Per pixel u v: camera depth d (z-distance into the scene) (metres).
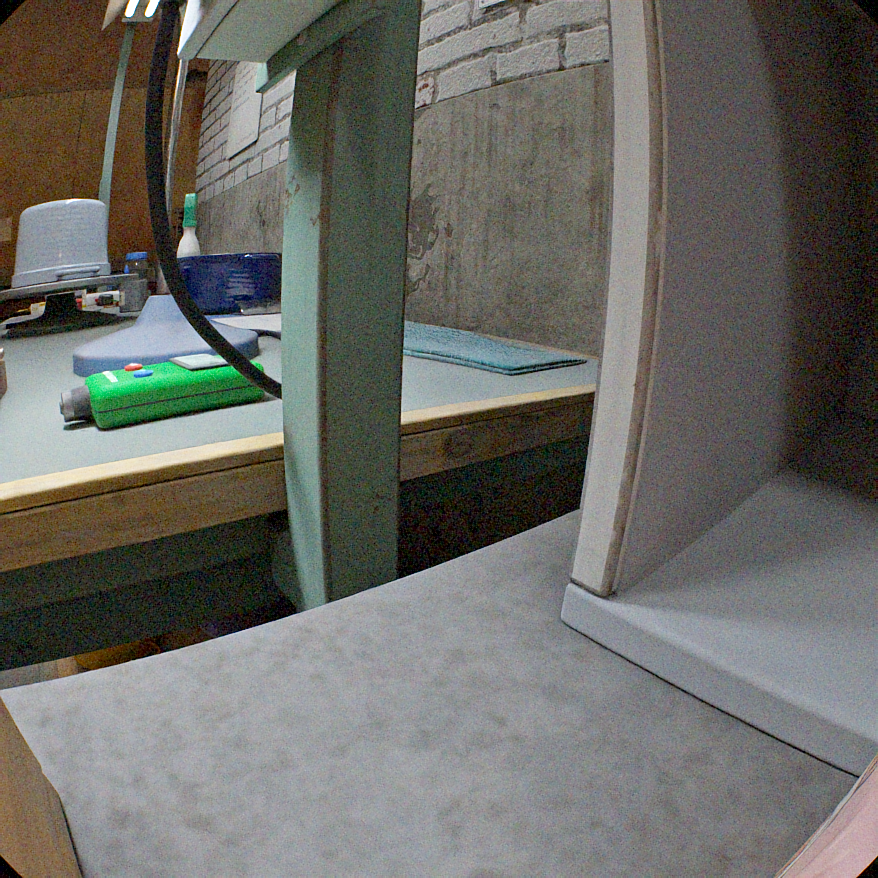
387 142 0.187
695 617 0.104
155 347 0.384
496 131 0.626
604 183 0.524
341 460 0.215
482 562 0.150
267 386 0.231
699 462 0.124
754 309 0.129
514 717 0.093
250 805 0.067
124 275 0.798
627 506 0.105
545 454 0.421
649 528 0.113
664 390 0.101
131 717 0.080
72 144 3.342
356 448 0.218
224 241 1.539
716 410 0.123
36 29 4.387
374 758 0.081
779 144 0.126
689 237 0.095
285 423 0.232
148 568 0.241
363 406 0.215
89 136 3.423
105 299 1.386
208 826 0.061
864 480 0.188
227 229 1.506
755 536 0.140
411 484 0.341
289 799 0.070
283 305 0.217
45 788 0.051
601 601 0.112
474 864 0.060
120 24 5.349
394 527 0.243
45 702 0.076
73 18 4.739
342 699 0.095
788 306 0.154
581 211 0.557
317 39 0.158
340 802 0.071
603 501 0.108
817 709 0.071
